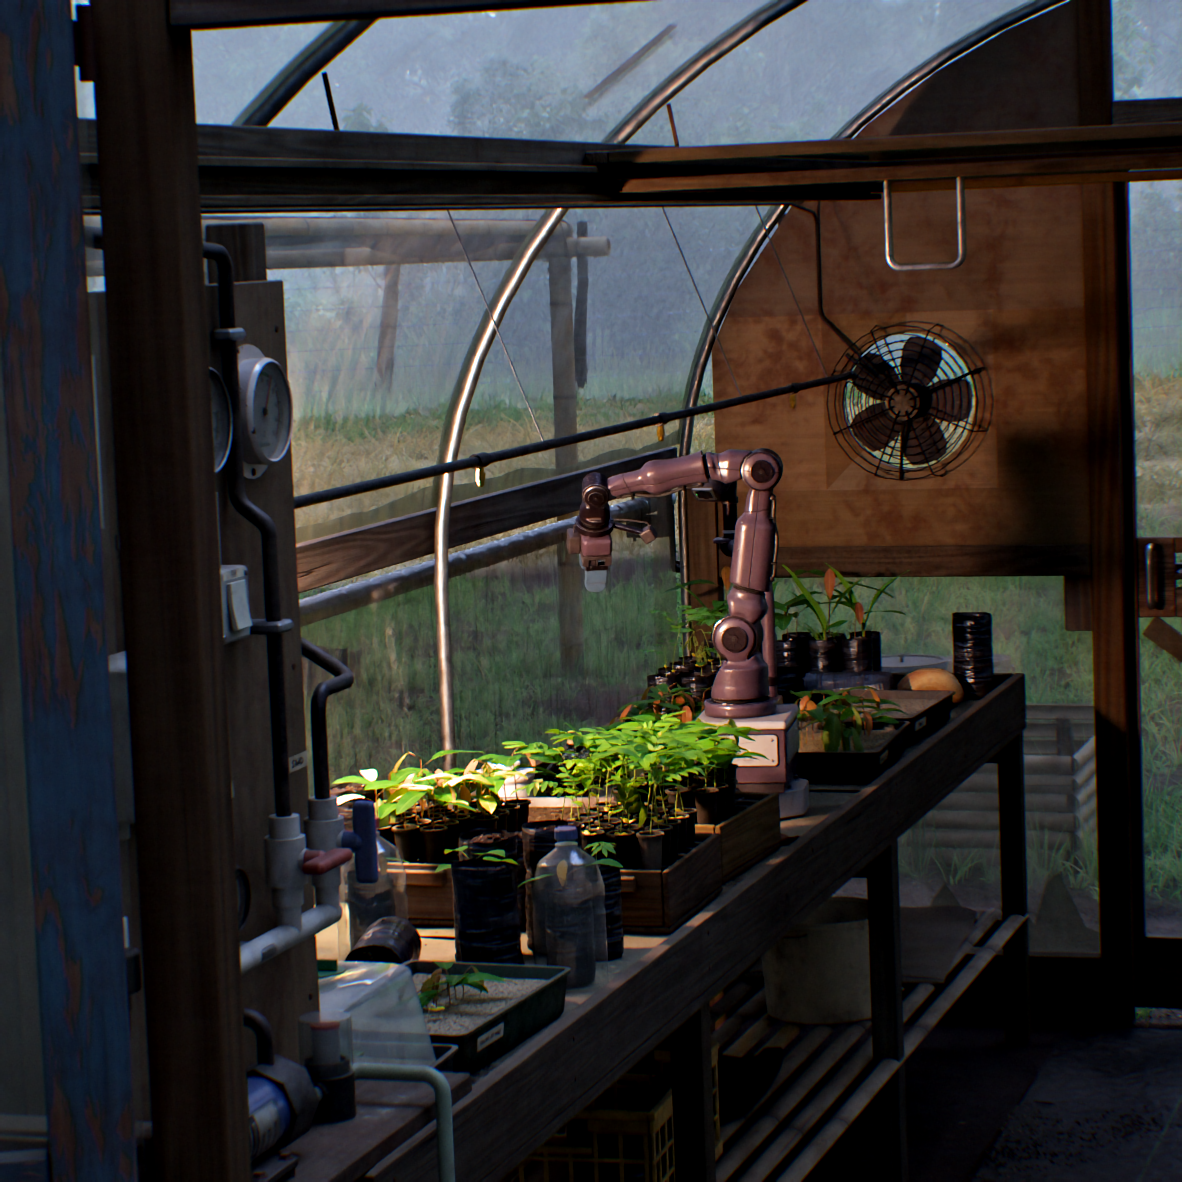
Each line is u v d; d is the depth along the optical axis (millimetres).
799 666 7099
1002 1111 6668
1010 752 7127
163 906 2665
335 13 2530
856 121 7293
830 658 7067
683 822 4960
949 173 5132
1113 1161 6279
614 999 4319
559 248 13383
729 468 5697
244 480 3246
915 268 5181
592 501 5733
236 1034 2690
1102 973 7322
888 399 7269
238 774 3227
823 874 5411
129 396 2623
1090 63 7103
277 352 3326
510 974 4367
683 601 7549
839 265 7347
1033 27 7149
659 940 4778
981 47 7190
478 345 5938
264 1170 2987
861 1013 6257
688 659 6862
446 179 4659
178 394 2609
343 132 4292
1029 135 5020
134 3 2583
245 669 3245
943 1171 6264
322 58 4262
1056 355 7215
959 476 7314
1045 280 7204
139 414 2622
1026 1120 6590
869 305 7336
